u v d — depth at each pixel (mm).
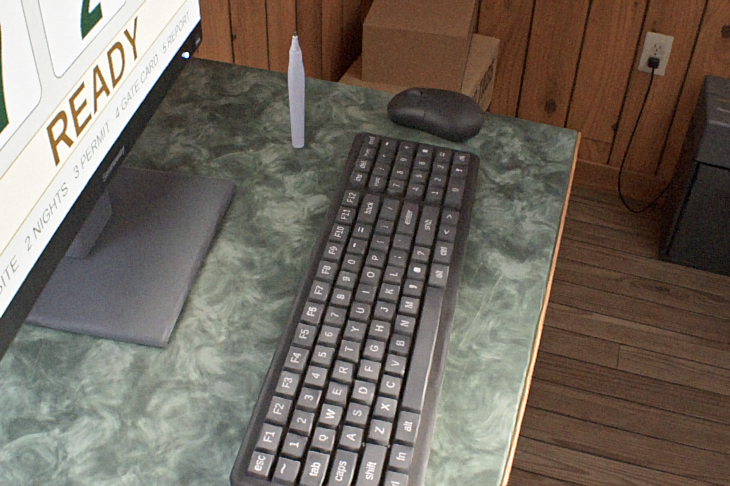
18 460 590
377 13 1748
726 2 1860
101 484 579
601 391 1798
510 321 708
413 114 898
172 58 795
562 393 1793
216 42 1249
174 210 788
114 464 592
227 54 1300
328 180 846
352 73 1827
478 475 594
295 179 846
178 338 685
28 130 541
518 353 681
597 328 1937
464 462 602
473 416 633
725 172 1876
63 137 593
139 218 778
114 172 699
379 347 655
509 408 639
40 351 669
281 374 628
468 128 883
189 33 829
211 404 636
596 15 1998
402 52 1734
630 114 2147
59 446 601
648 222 2230
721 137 1815
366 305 687
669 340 1912
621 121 2170
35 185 562
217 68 1008
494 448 612
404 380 640
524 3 2041
